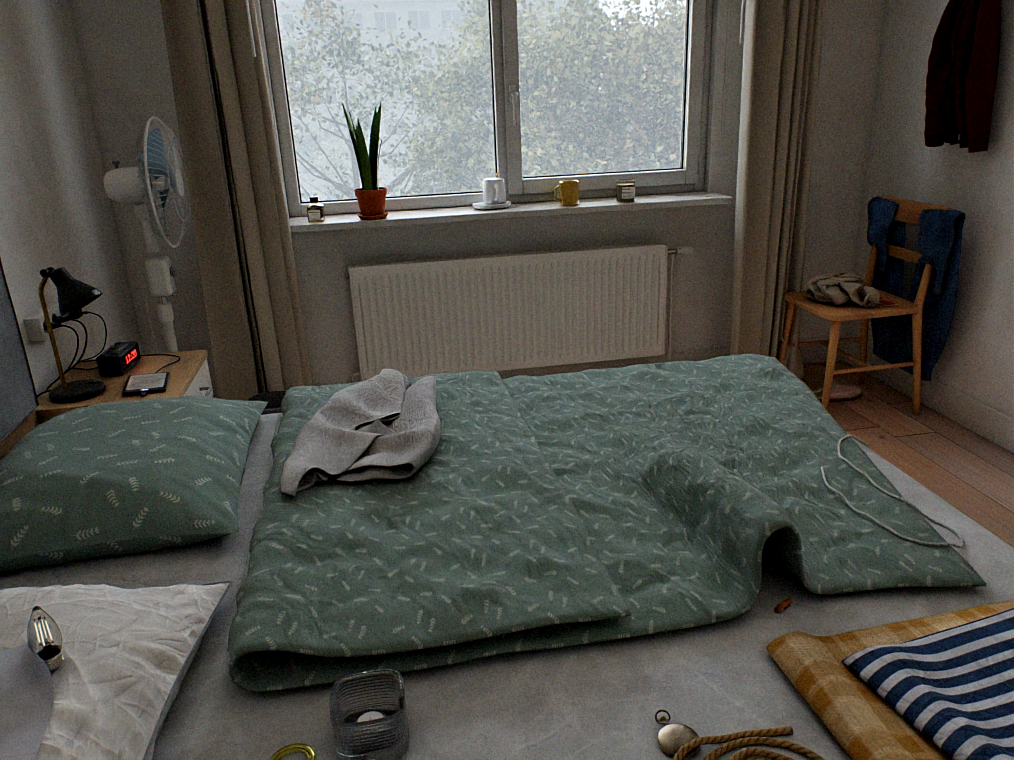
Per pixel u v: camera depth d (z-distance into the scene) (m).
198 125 2.706
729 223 3.453
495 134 3.219
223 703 1.071
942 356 3.116
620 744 0.976
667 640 1.157
